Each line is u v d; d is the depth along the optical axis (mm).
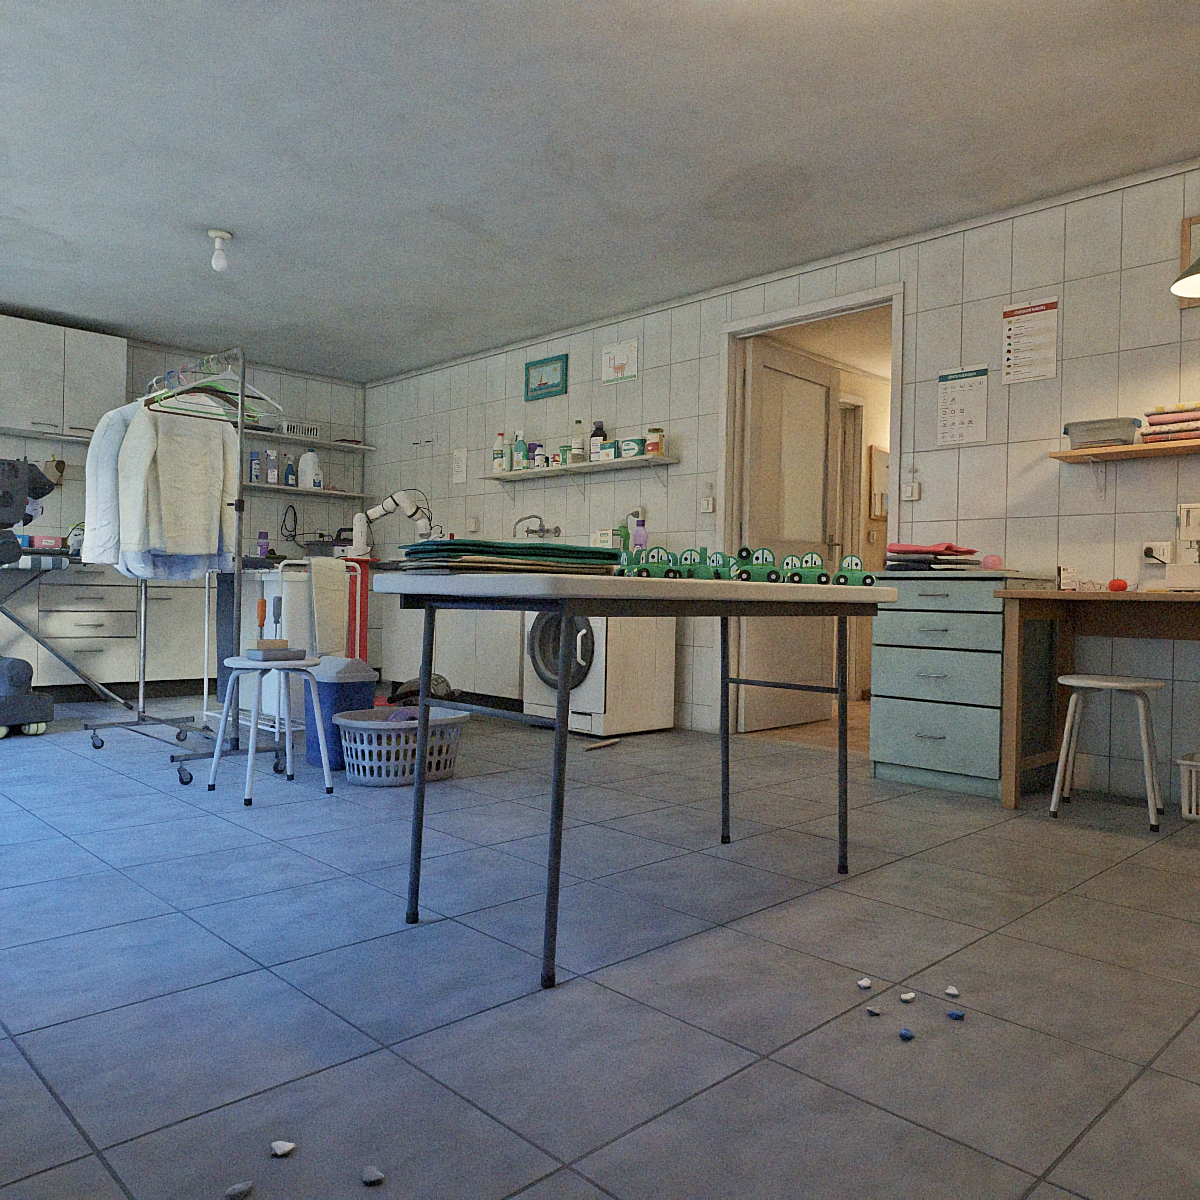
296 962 1797
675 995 1686
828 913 2143
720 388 4888
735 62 2838
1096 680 3107
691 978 1762
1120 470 3547
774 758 4190
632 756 4163
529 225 4133
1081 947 1964
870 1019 1606
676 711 5088
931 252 4092
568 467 5400
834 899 2244
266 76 2972
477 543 1858
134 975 1721
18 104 3179
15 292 5250
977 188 3667
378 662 7062
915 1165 1194
